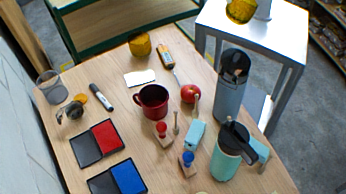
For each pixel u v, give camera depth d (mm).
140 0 1532
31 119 857
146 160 797
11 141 569
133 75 889
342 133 1525
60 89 941
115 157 820
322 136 1562
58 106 922
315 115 1616
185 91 777
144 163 795
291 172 1556
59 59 2241
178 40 911
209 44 1979
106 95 894
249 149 535
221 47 1433
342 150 1494
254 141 709
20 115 737
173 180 763
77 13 1605
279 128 1656
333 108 1593
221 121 761
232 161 598
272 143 1640
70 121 892
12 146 562
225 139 558
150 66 896
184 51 890
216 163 654
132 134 830
